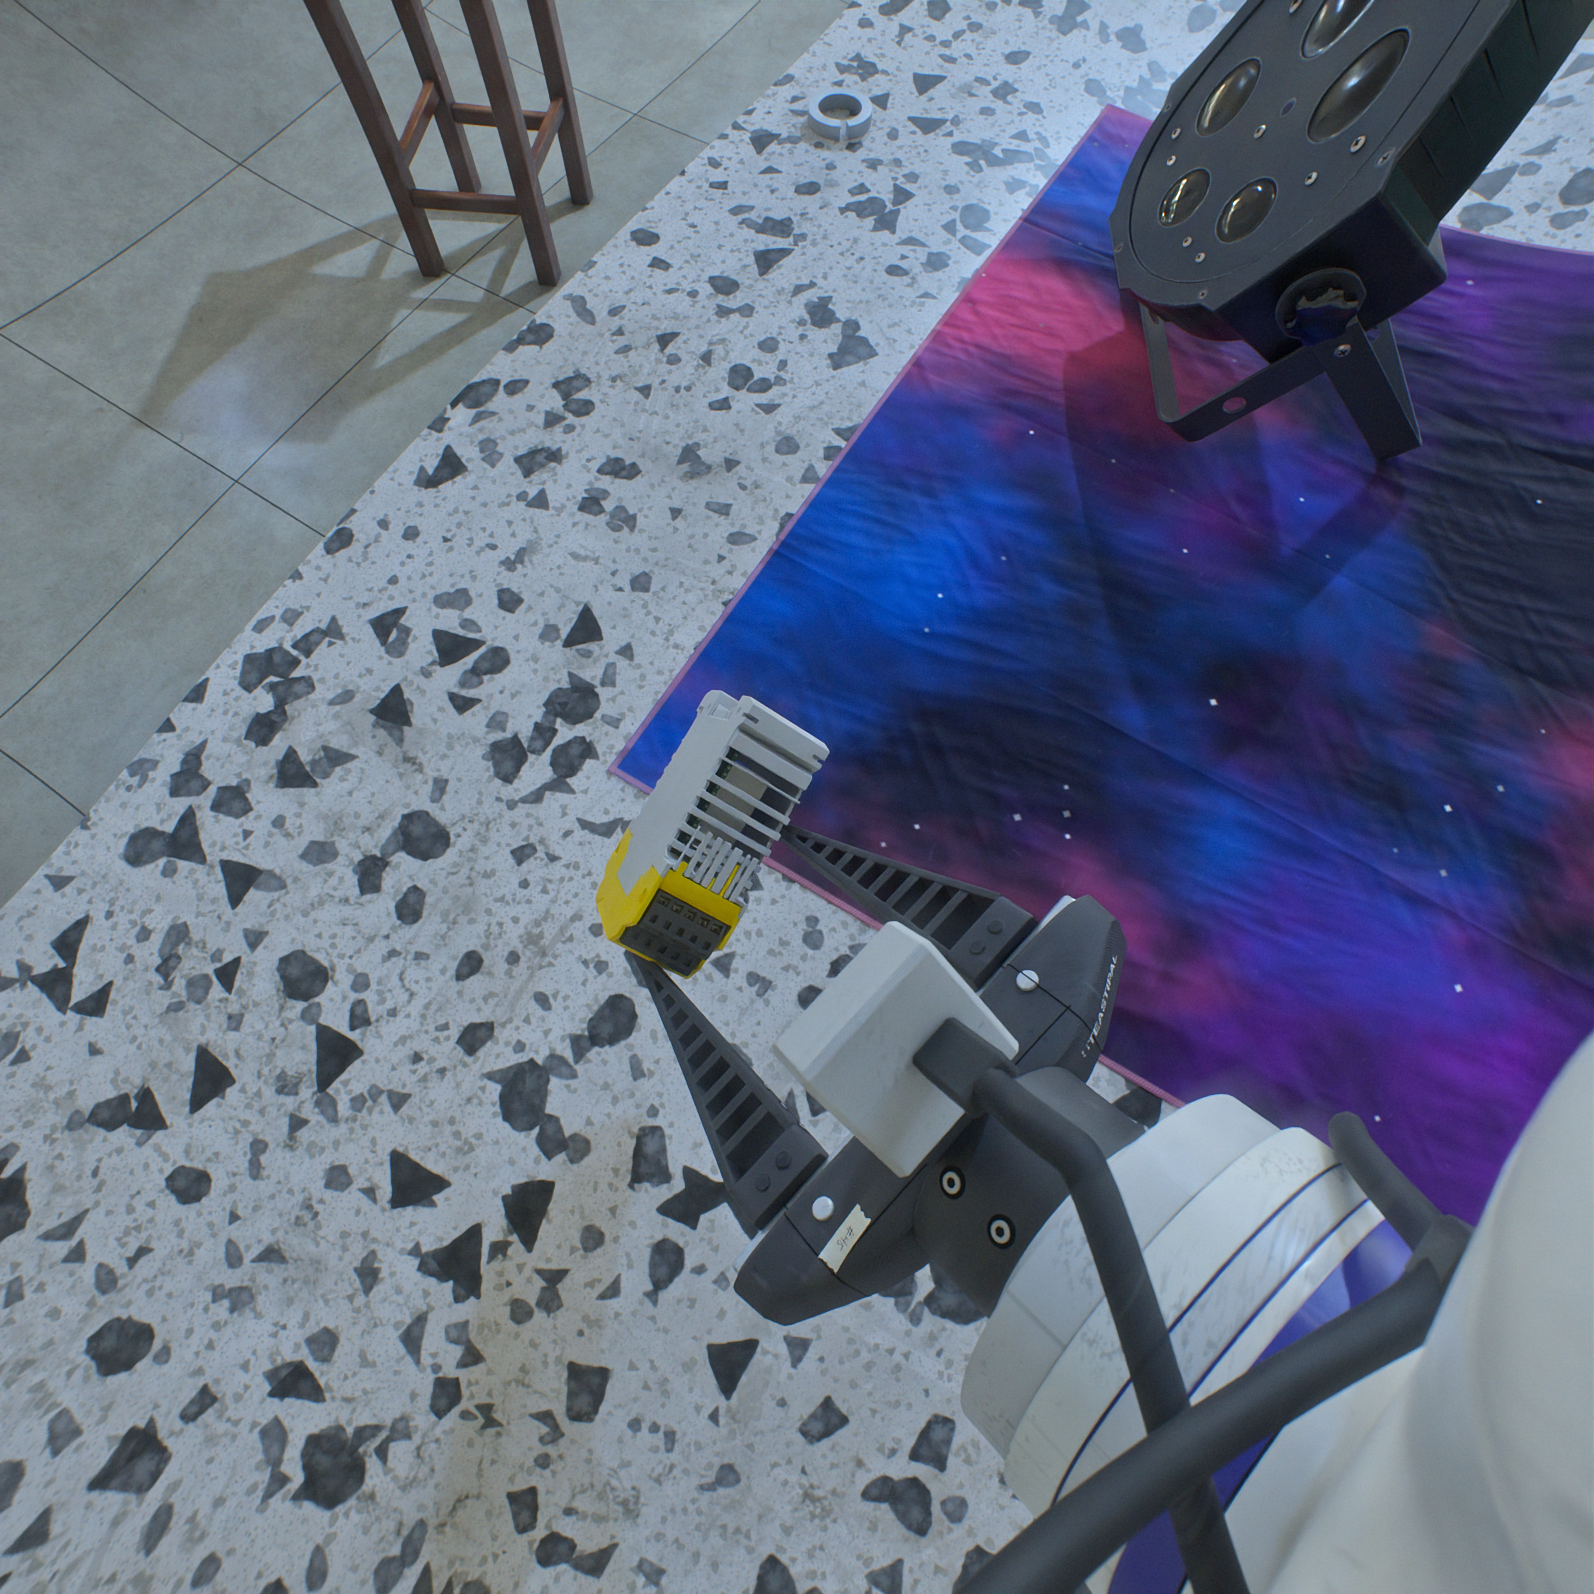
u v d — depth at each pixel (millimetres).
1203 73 552
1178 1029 473
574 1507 399
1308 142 476
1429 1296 126
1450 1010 477
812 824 509
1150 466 593
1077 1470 160
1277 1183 172
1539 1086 464
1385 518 583
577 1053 467
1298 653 548
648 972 323
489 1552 393
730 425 602
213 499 1633
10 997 472
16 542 1600
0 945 482
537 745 524
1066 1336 169
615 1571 391
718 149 696
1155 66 737
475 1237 438
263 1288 427
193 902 491
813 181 683
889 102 718
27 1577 398
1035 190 684
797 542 571
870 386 614
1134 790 518
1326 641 551
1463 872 503
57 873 495
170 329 1774
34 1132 450
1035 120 713
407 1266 432
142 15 2034
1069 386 615
